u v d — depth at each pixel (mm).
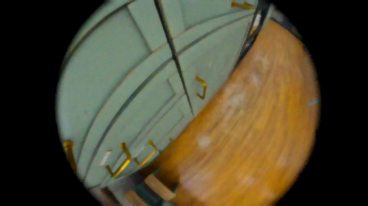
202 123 835
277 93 814
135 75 100
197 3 80
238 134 755
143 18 56
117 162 186
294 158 493
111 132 117
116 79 86
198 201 566
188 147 778
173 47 121
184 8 78
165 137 428
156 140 369
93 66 52
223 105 865
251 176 583
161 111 223
